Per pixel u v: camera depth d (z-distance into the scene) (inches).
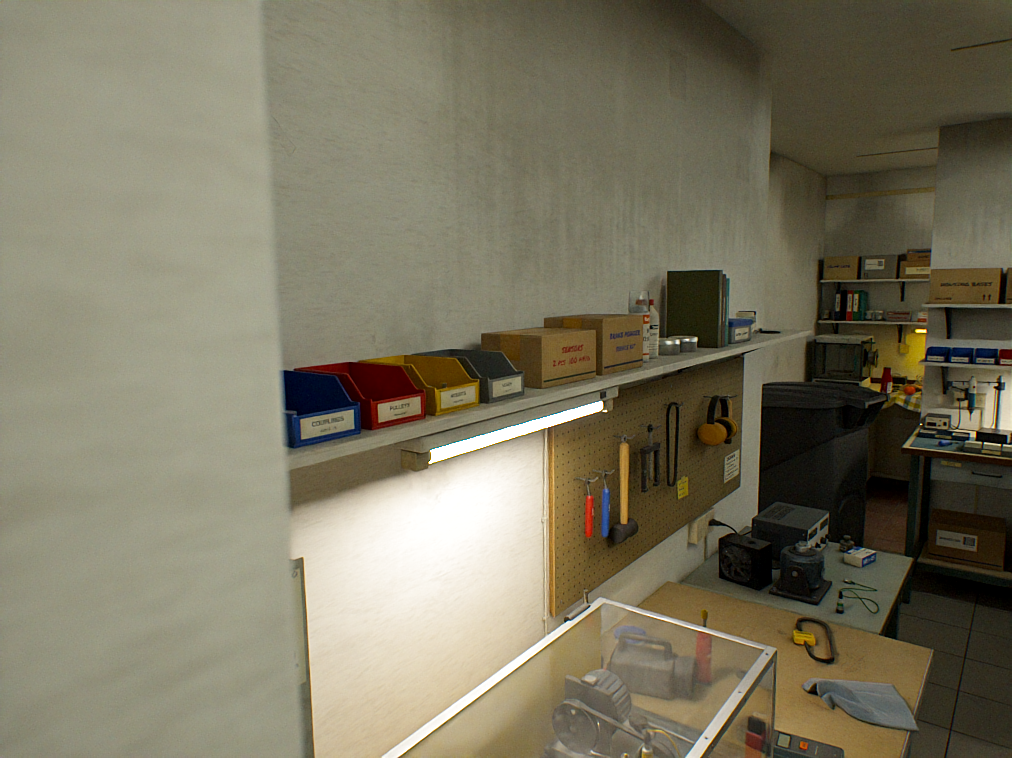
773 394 153.25
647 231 80.47
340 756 48.48
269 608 5.72
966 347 166.18
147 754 4.98
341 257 45.60
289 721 5.96
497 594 61.93
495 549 61.23
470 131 54.85
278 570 5.76
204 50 4.97
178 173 4.88
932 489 173.82
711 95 92.68
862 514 158.68
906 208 230.33
